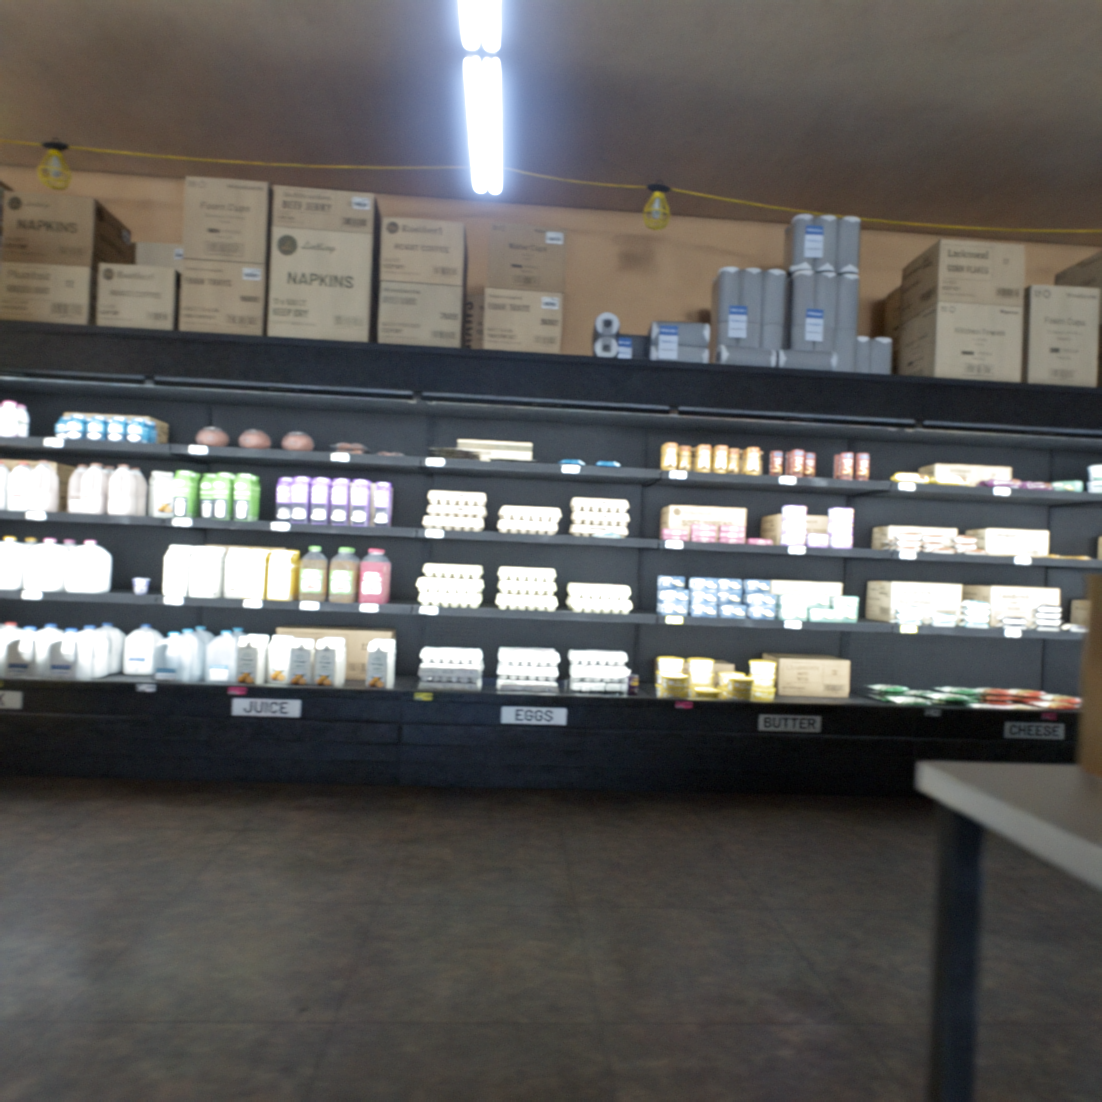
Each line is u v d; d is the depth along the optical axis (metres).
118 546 4.248
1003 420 3.800
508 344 3.641
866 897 2.579
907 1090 1.619
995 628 4.013
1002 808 0.670
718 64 3.280
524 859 2.779
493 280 3.635
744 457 4.126
